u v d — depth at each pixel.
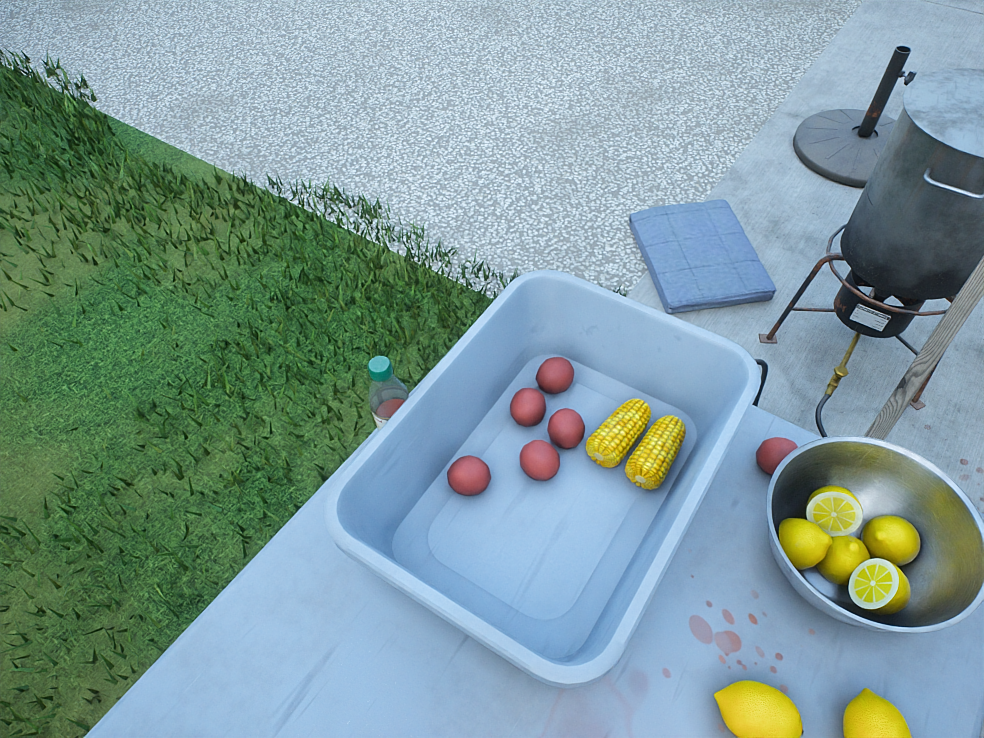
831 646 0.719
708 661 0.713
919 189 1.372
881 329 1.712
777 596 0.752
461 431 0.866
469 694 0.700
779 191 2.326
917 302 1.754
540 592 0.756
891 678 0.699
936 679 0.697
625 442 0.829
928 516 0.745
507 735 0.676
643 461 0.803
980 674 0.699
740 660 0.713
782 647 0.720
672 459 0.822
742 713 0.637
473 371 0.842
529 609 0.745
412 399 0.767
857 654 0.713
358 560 0.663
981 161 1.262
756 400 1.570
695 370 0.846
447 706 0.693
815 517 0.759
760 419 0.893
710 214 2.178
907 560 0.738
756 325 1.964
